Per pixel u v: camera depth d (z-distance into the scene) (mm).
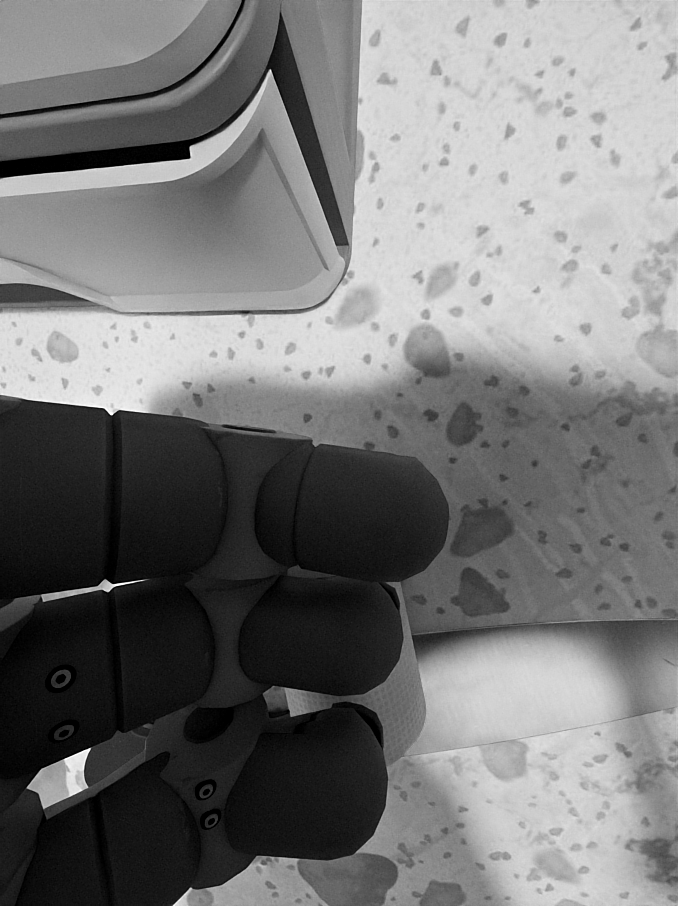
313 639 65
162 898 58
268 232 81
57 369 153
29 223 78
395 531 52
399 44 114
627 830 131
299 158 70
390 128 118
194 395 142
